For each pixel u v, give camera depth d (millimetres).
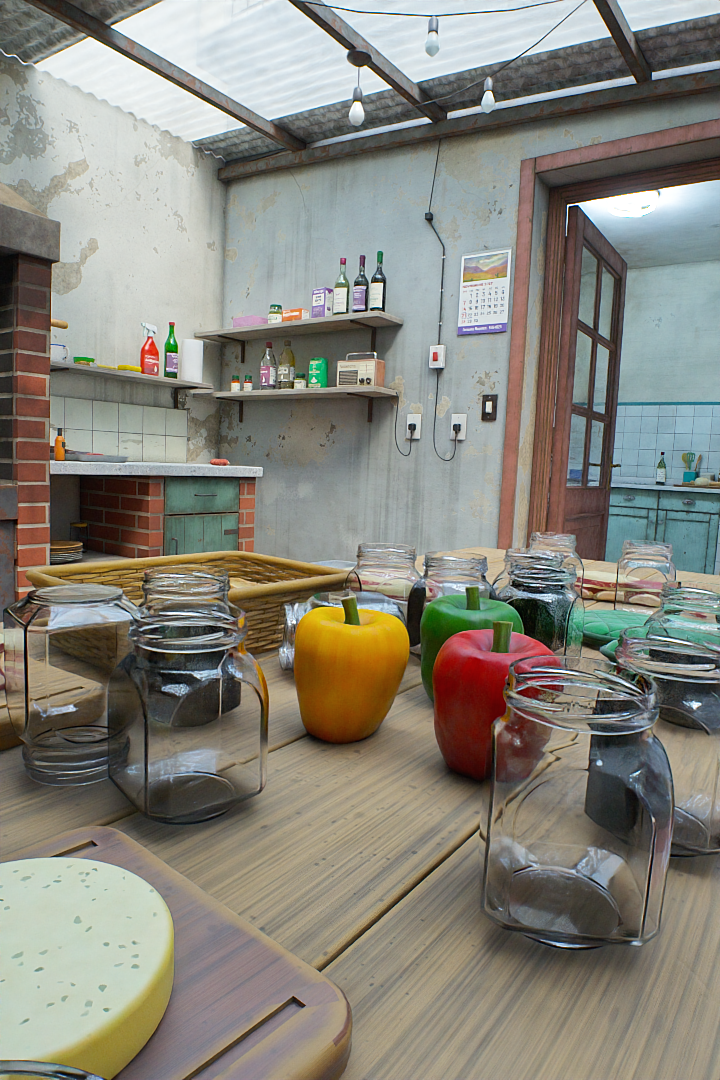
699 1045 219
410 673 625
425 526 3216
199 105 3647
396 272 3222
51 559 2782
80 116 3106
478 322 2978
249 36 3672
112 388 3415
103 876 240
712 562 5348
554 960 259
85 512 3274
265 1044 194
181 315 3712
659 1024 228
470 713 391
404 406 3243
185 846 328
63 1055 166
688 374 5864
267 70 3608
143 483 2985
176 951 231
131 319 3460
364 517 3424
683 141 2429
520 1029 225
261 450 3821
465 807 380
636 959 261
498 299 2915
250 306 3806
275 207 3651
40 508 2368
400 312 3223
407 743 466
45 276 2290
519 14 2760
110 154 3255
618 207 4681
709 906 295
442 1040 219
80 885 234
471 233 2979
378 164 3243
